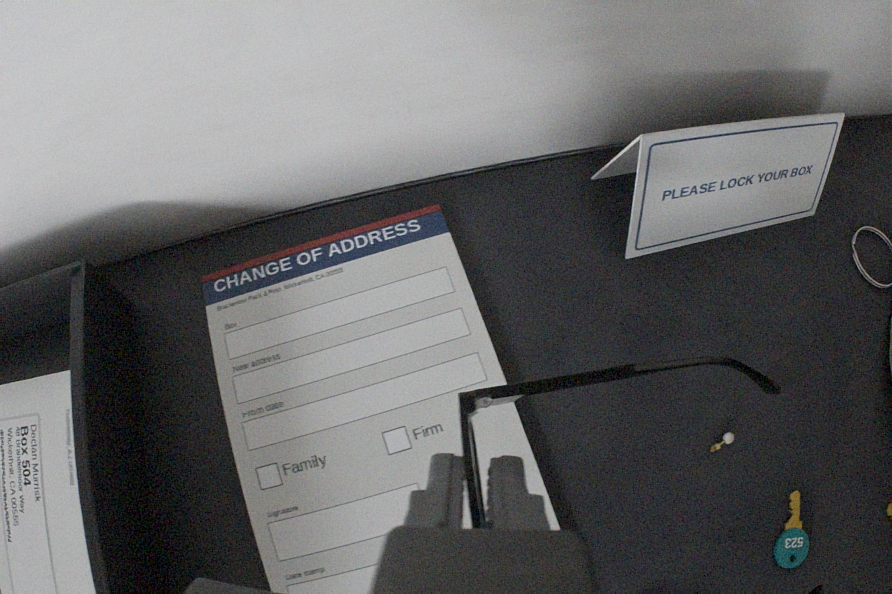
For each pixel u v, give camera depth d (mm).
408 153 317
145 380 291
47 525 246
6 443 263
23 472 257
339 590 246
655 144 267
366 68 251
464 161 337
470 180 341
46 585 231
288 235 327
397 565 76
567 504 268
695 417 284
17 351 289
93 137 231
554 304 309
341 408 283
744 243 325
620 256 321
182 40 203
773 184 305
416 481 268
